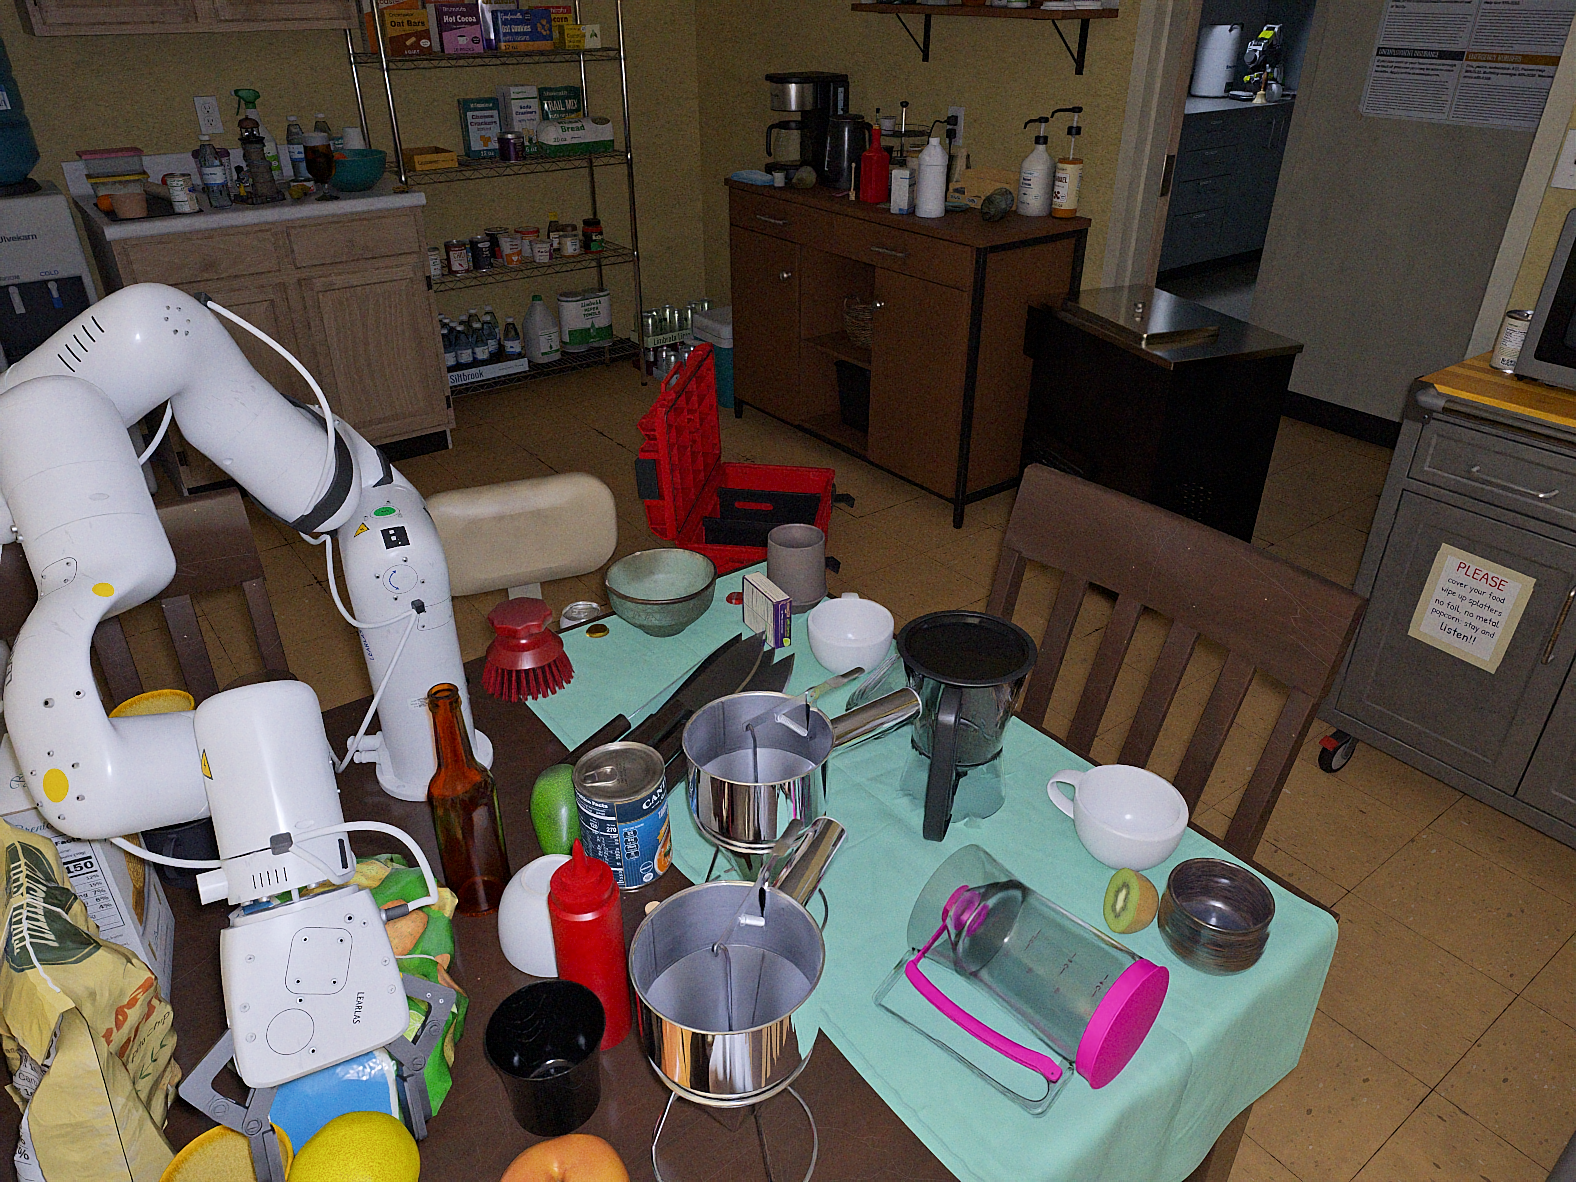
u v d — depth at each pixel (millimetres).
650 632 1431
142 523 751
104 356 822
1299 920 1016
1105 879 1065
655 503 2753
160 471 3829
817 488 3261
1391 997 1871
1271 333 2772
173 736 698
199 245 3181
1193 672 2740
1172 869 978
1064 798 1116
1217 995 941
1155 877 1068
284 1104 784
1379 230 3841
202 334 875
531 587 1788
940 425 3332
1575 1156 1397
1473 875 2125
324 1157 637
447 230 4218
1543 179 2292
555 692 1332
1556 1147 1632
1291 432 4175
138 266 3110
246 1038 651
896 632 2903
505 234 4111
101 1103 670
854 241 3395
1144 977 824
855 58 3816
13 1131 832
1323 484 3750
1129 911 982
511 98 4016
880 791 1178
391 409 3725
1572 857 2169
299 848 668
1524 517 1910
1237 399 2711
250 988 656
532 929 944
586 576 3169
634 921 1018
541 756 1232
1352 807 2297
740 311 4015
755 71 4275
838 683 955
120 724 678
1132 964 839
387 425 3740
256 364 3404
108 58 3379
